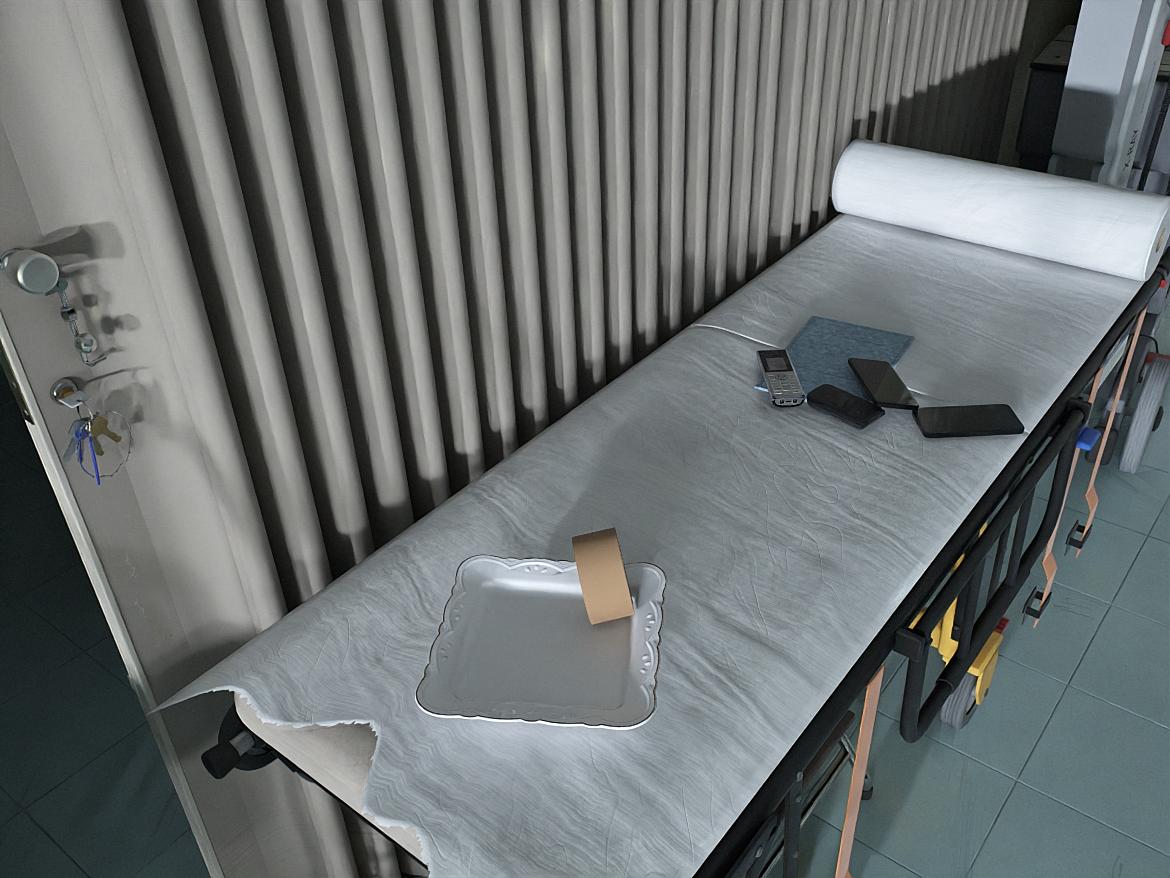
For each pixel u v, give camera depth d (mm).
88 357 1091
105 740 2140
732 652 1162
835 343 1714
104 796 2027
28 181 985
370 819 1003
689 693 1116
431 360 1400
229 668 1179
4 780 2068
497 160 1413
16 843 1949
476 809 1007
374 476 1420
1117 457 2803
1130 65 2417
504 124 1384
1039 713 2107
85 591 2515
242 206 1089
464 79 1292
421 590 1265
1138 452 2594
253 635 1352
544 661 1141
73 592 2514
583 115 1494
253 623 1341
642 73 1577
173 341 1103
